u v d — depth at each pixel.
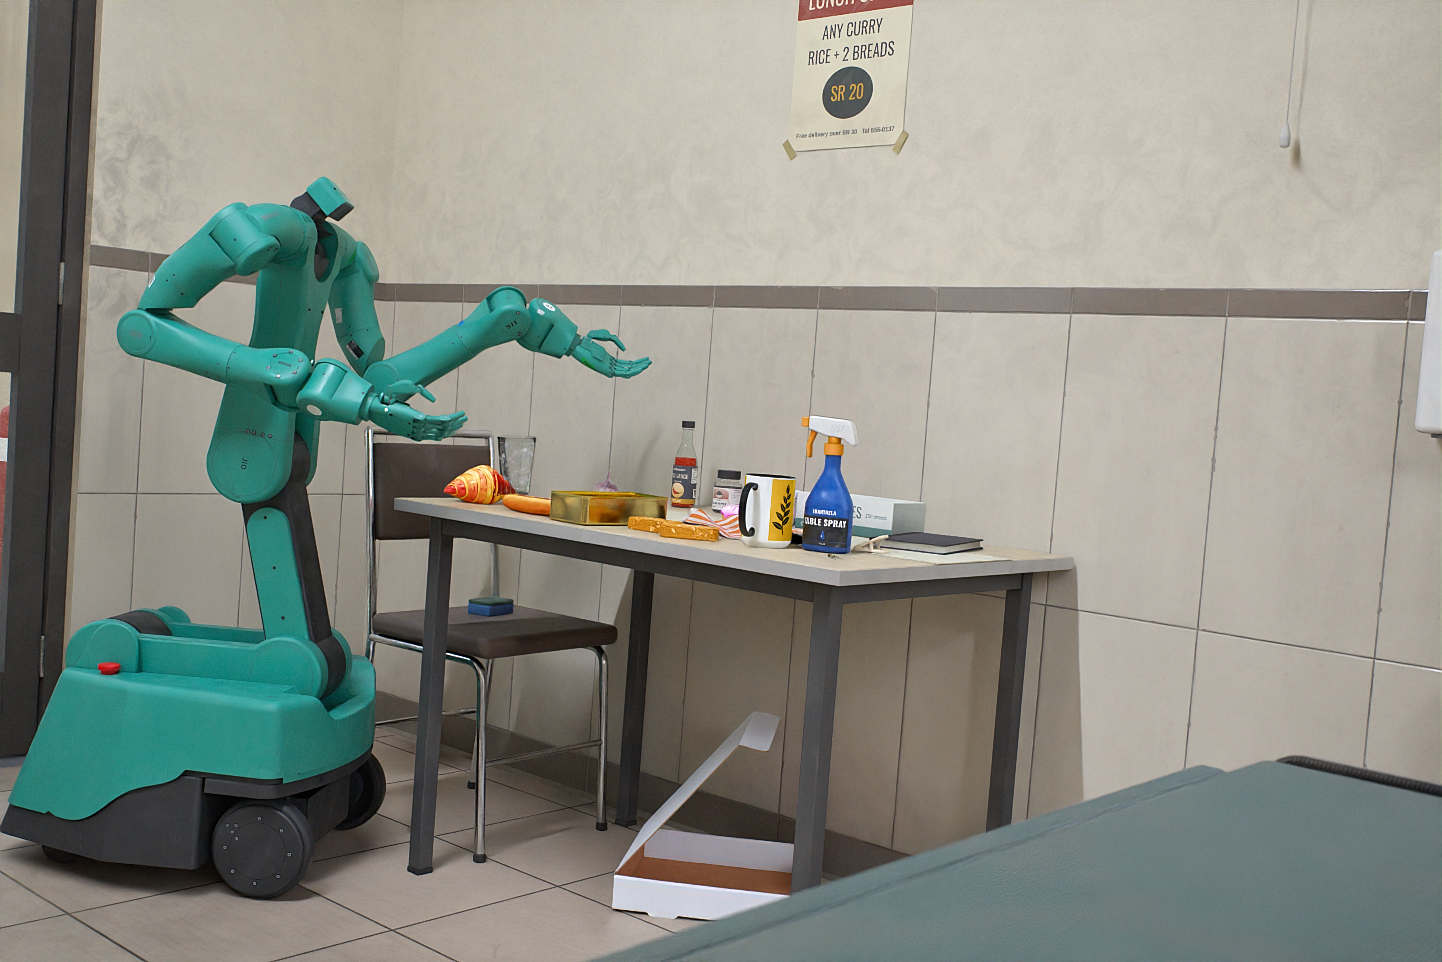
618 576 3.558
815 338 3.170
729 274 3.333
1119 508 2.705
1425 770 2.355
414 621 3.192
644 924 2.777
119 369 3.625
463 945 2.606
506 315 3.064
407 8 4.127
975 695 2.902
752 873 3.100
